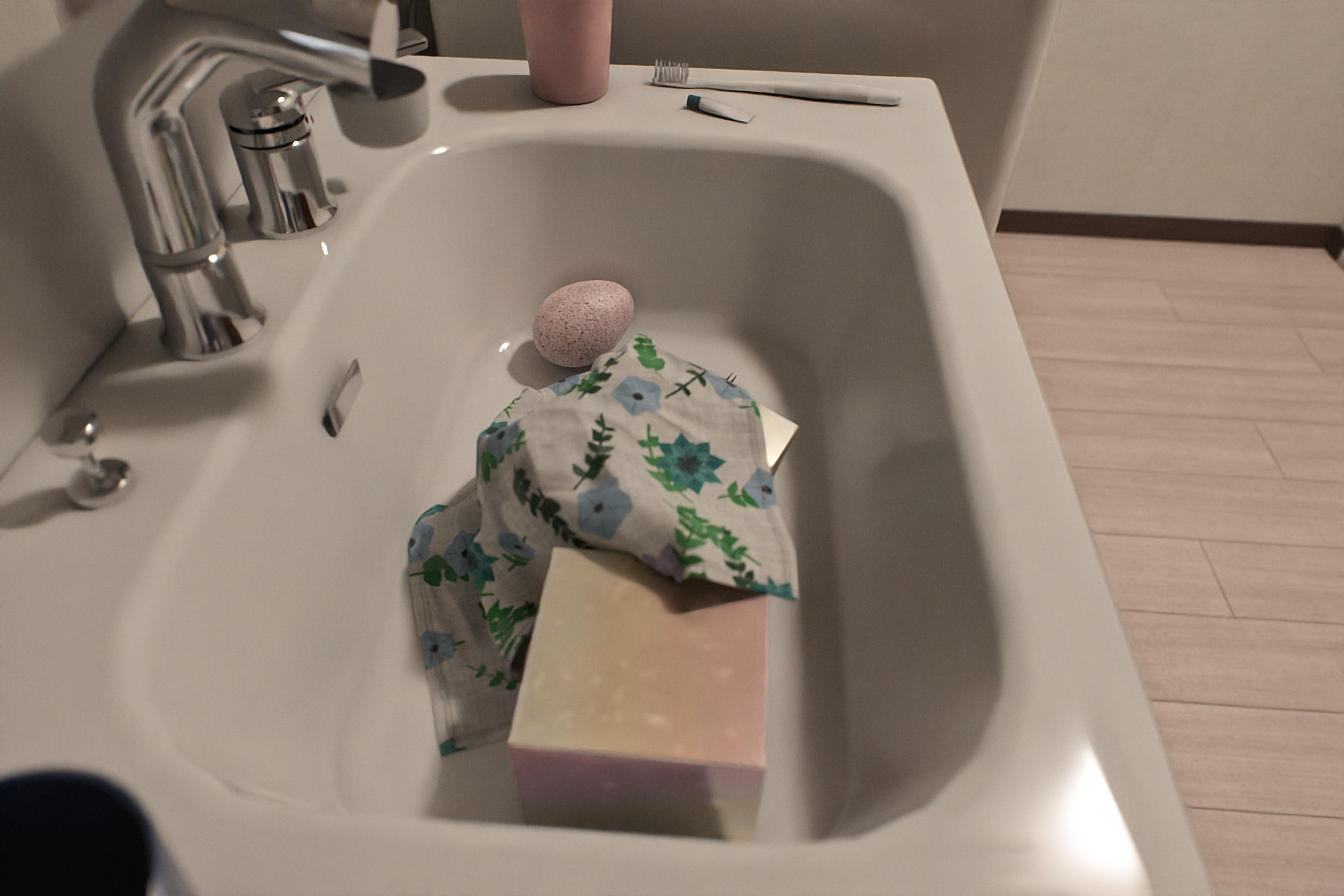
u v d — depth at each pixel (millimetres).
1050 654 349
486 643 522
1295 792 1157
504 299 703
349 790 451
